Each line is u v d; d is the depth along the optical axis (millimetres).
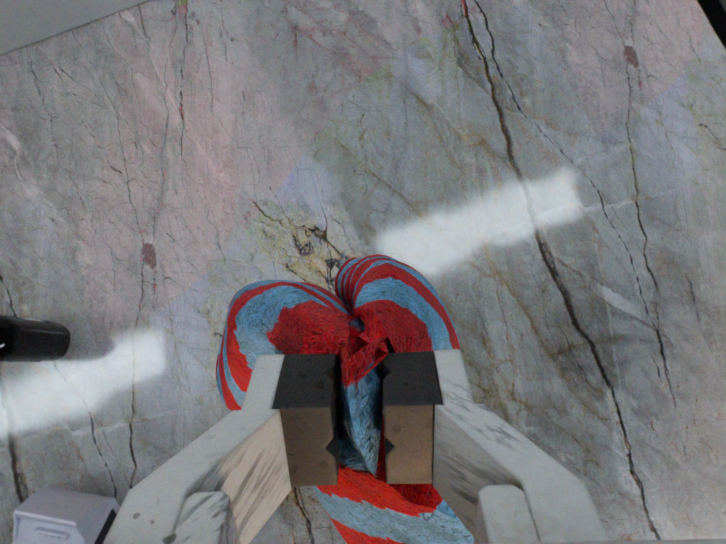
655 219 593
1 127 591
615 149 605
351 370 89
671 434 558
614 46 625
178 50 610
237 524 81
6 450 539
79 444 541
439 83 612
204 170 589
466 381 89
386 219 586
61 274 568
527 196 594
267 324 140
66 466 538
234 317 168
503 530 63
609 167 601
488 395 559
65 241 573
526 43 622
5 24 568
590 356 568
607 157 603
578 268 583
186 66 608
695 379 567
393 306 116
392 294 131
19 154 587
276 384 91
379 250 580
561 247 586
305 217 584
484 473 77
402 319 114
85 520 452
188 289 568
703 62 624
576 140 605
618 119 611
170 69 606
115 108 598
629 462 552
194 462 74
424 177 594
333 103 605
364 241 581
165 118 597
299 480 93
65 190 582
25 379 550
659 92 617
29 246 571
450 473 86
